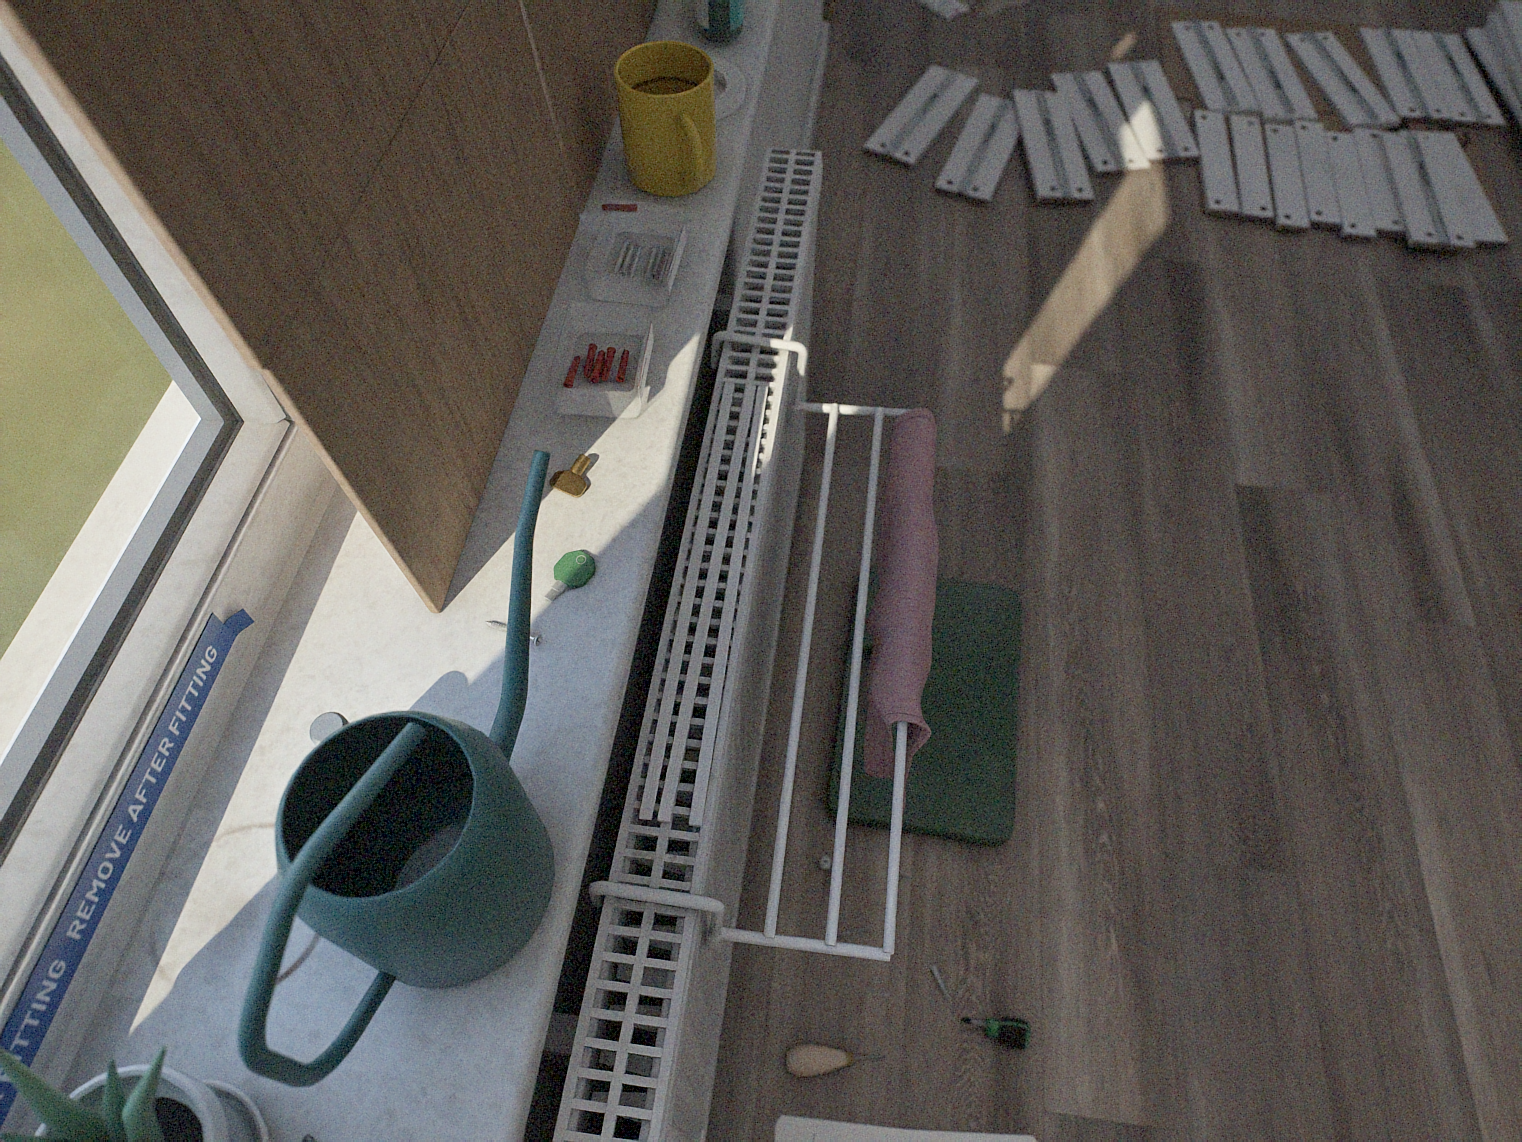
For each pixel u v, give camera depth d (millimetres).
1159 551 1569
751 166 1247
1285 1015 1204
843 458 1668
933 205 2027
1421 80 2242
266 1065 392
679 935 628
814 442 1686
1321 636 1488
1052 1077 1166
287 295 460
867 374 1772
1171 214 2015
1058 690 1437
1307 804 1347
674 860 654
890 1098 1153
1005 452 1677
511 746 554
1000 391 1751
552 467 702
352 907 413
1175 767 1375
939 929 1256
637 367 754
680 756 689
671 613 755
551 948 528
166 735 548
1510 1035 1193
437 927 432
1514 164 2110
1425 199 1990
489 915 459
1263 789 1358
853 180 2069
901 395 1745
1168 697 1432
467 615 636
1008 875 1293
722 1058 1175
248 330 435
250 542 607
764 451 841
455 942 454
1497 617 1507
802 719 1411
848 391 1750
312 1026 505
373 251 530
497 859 445
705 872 657
